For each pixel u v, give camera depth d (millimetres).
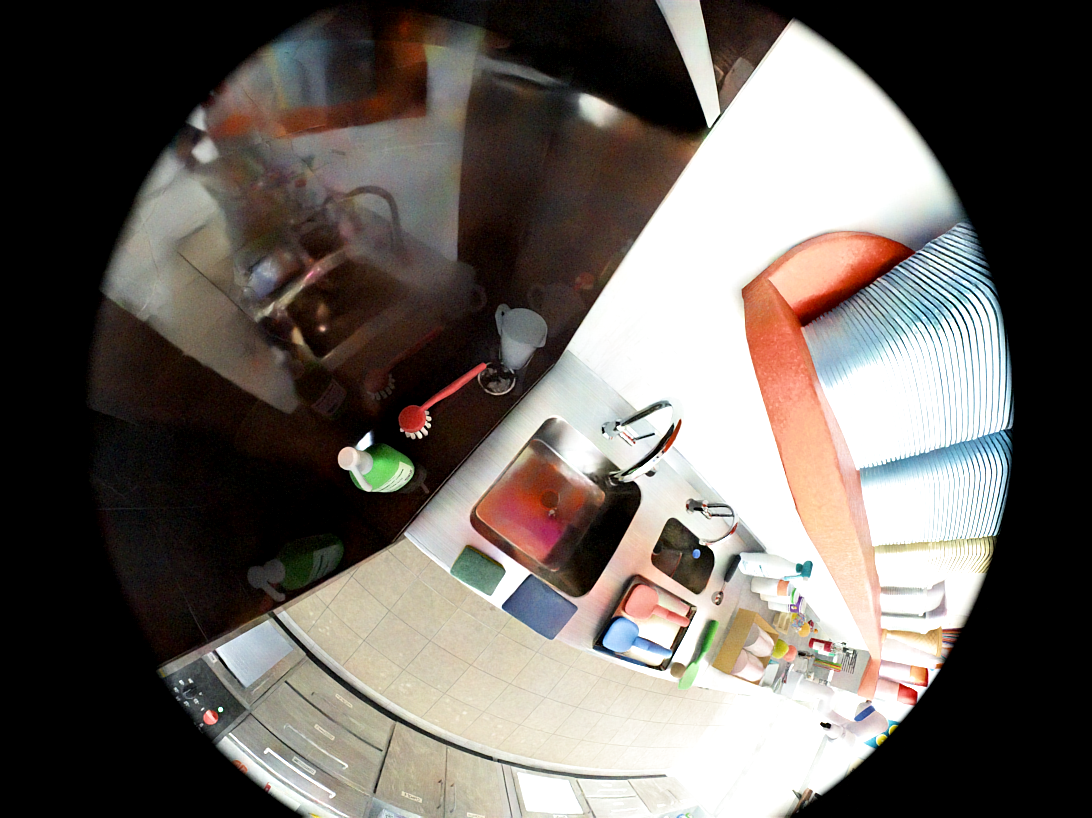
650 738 852
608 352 492
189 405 70
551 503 660
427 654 866
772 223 153
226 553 66
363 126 70
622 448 582
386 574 978
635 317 389
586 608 421
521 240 374
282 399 176
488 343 544
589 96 134
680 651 425
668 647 420
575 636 390
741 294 242
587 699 961
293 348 159
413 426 396
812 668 513
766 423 340
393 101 67
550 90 128
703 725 944
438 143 126
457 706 761
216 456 104
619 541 501
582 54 64
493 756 623
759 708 1075
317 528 200
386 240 177
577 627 399
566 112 162
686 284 288
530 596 395
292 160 53
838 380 103
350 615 807
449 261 282
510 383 526
